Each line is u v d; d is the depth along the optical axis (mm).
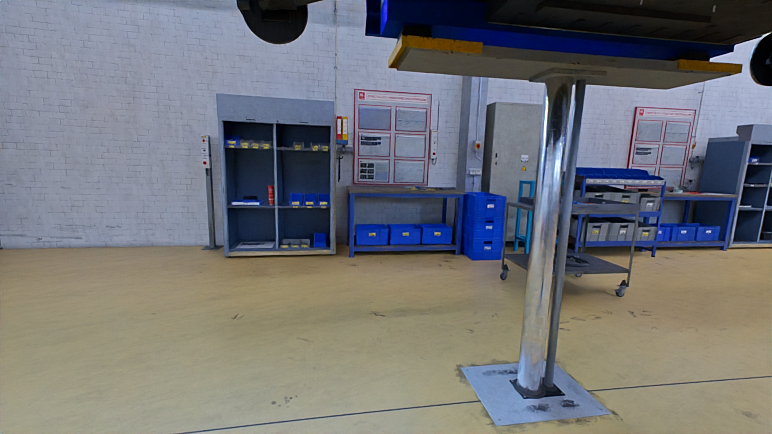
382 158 4790
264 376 1862
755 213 5444
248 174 4405
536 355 1732
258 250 4099
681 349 2292
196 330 2337
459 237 4422
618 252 4871
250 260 3960
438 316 2646
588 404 1720
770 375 2048
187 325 2403
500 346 2238
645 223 4897
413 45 1296
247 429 1501
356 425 1537
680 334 2500
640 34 1516
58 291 2949
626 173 4770
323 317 2572
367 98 4628
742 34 1507
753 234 5468
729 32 1487
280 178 4304
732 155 5244
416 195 4236
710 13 1311
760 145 5391
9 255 3931
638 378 1957
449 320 2584
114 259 3870
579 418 1628
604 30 1478
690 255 4836
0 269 3466
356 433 1492
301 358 2037
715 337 2478
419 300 2942
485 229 4184
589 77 1548
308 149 4028
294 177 4511
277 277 3415
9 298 2794
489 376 1912
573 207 2920
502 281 3493
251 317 2544
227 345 2159
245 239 4523
